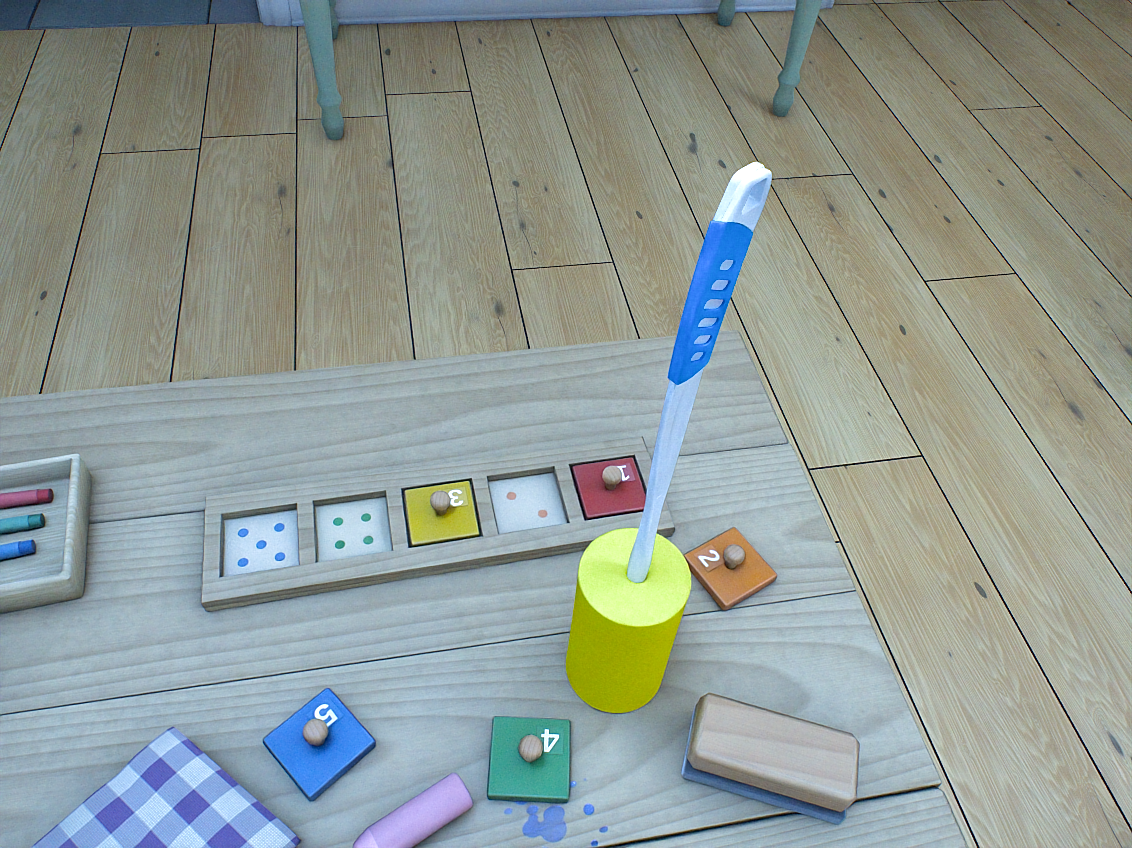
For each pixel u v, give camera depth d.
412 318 1.537
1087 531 1.326
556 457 0.707
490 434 0.735
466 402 0.756
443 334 1.517
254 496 0.667
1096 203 1.879
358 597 0.632
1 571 0.623
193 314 1.514
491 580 0.647
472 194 1.776
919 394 1.489
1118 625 1.226
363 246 1.653
